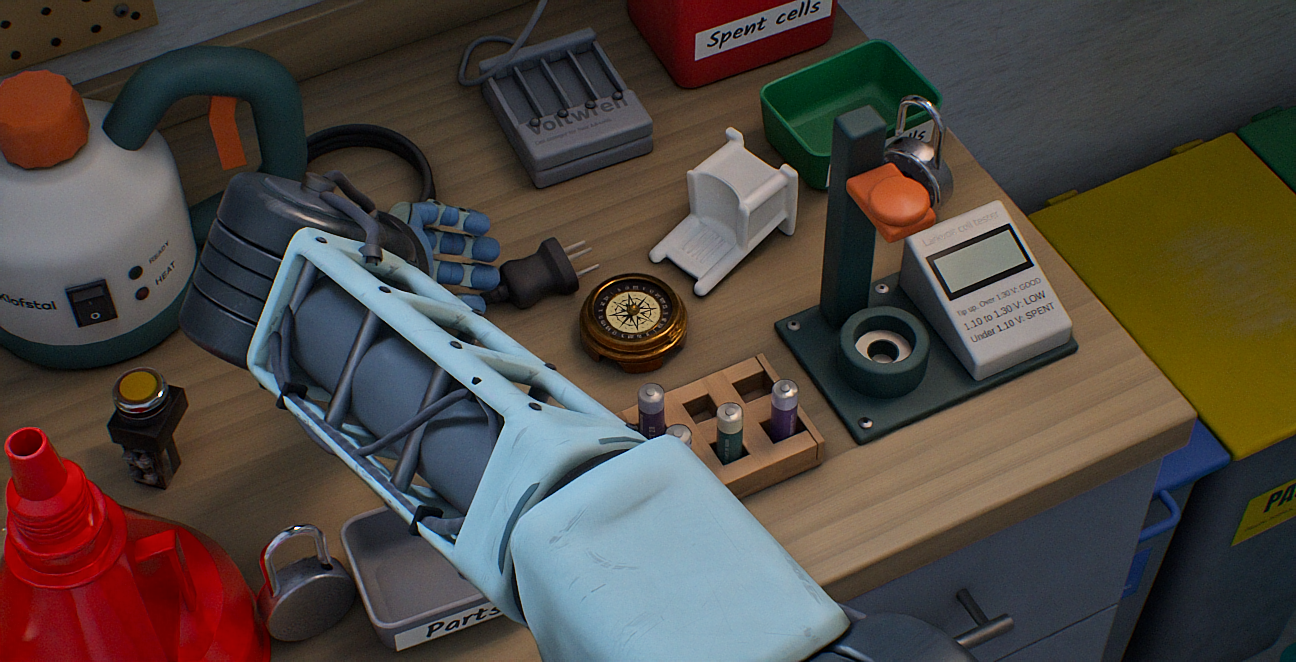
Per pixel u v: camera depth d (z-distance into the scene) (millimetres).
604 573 683
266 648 1057
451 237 1154
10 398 1177
